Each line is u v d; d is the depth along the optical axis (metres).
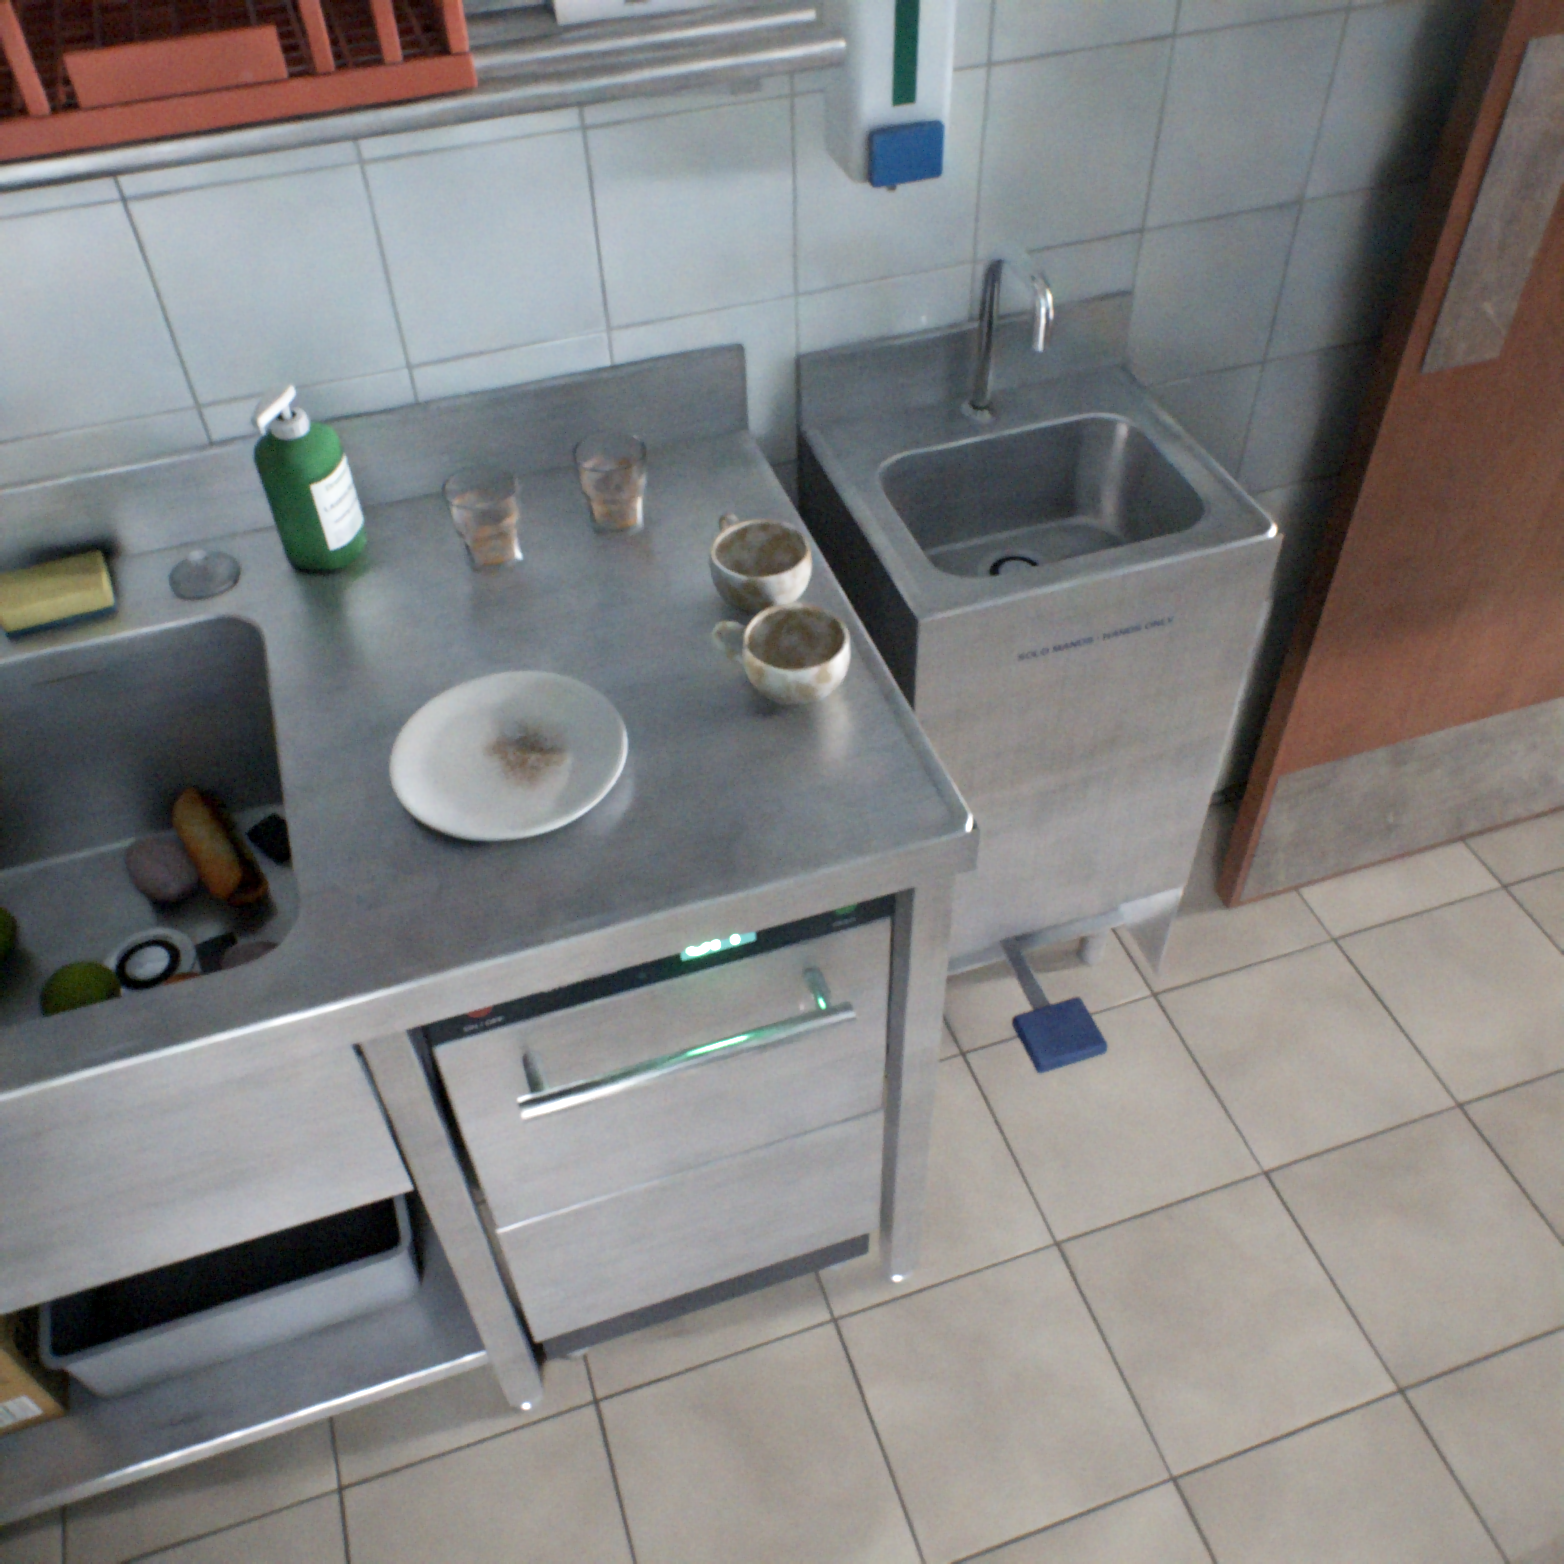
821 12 1.330
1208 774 1.727
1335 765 2.042
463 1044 1.225
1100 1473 1.675
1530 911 2.223
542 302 1.435
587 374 1.494
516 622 1.376
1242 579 1.505
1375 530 1.723
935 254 1.541
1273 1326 1.789
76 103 0.901
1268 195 1.626
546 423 1.509
